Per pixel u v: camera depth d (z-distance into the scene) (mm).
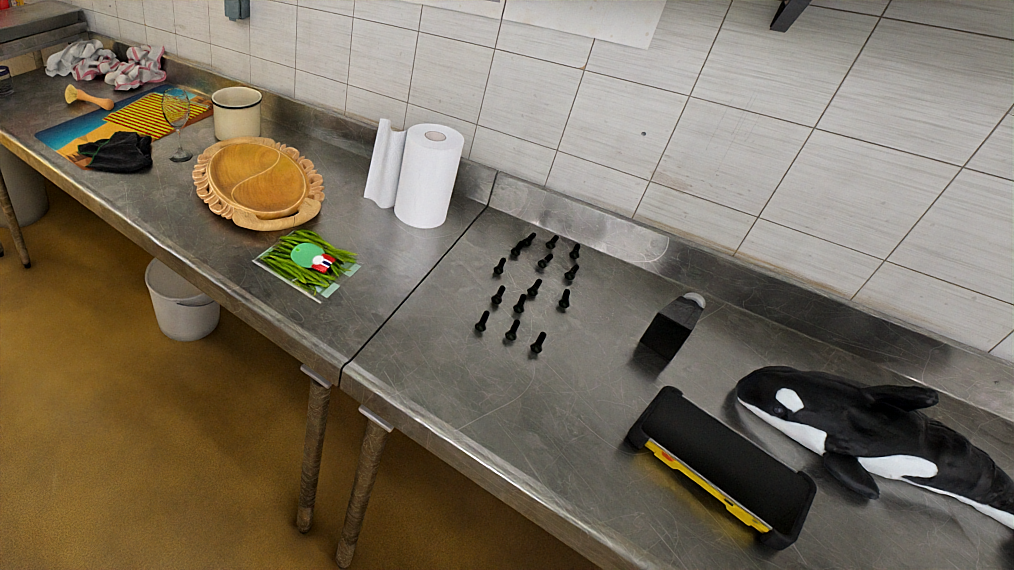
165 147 1596
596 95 1051
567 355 903
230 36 1764
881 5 700
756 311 957
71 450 1686
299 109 1628
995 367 727
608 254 1129
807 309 893
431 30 1253
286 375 1931
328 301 1038
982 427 729
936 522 622
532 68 1122
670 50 924
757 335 917
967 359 749
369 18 1361
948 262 751
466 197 1335
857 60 744
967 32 647
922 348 788
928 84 695
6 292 2326
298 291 1064
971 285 740
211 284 1096
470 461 757
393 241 1192
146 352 2034
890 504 648
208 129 1693
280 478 1600
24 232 2703
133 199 1359
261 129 1685
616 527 657
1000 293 718
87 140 1644
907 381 811
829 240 859
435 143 1132
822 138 813
